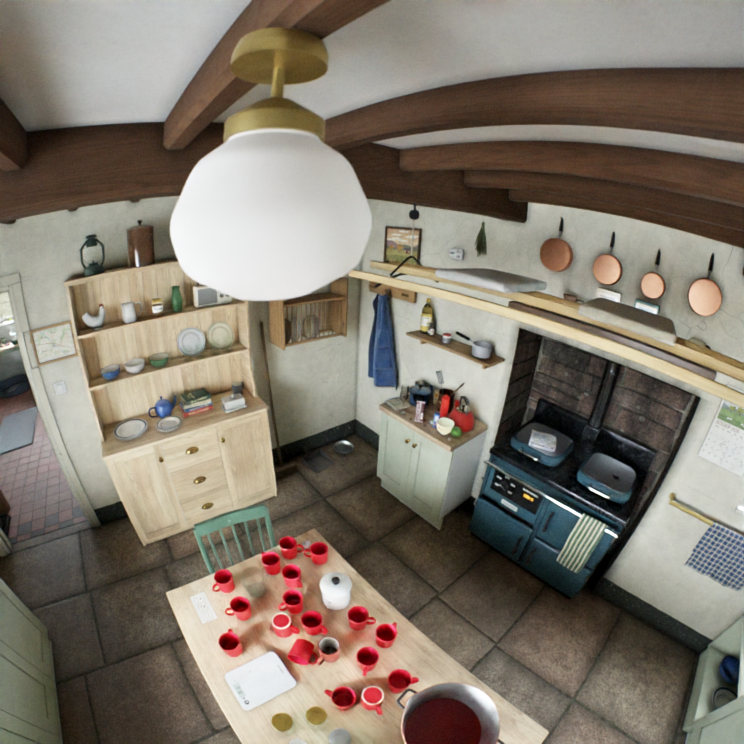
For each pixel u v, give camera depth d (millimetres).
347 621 1219
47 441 3096
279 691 898
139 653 1426
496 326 2273
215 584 1237
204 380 2554
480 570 2278
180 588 1245
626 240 1465
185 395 2373
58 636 1319
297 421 3329
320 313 3072
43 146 482
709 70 215
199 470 2322
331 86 562
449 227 2344
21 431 3144
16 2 142
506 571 2253
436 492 2490
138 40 280
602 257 1557
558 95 387
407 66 455
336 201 295
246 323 2440
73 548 1973
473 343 2303
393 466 2826
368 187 1143
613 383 1964
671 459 1582
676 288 1319
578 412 2371
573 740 1065
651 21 188
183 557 2185
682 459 1442
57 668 1141
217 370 2601
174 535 2354
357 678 988
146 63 348
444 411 2542
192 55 360
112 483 2269
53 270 1562
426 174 1284
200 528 1483
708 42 178
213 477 2419
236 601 1197
